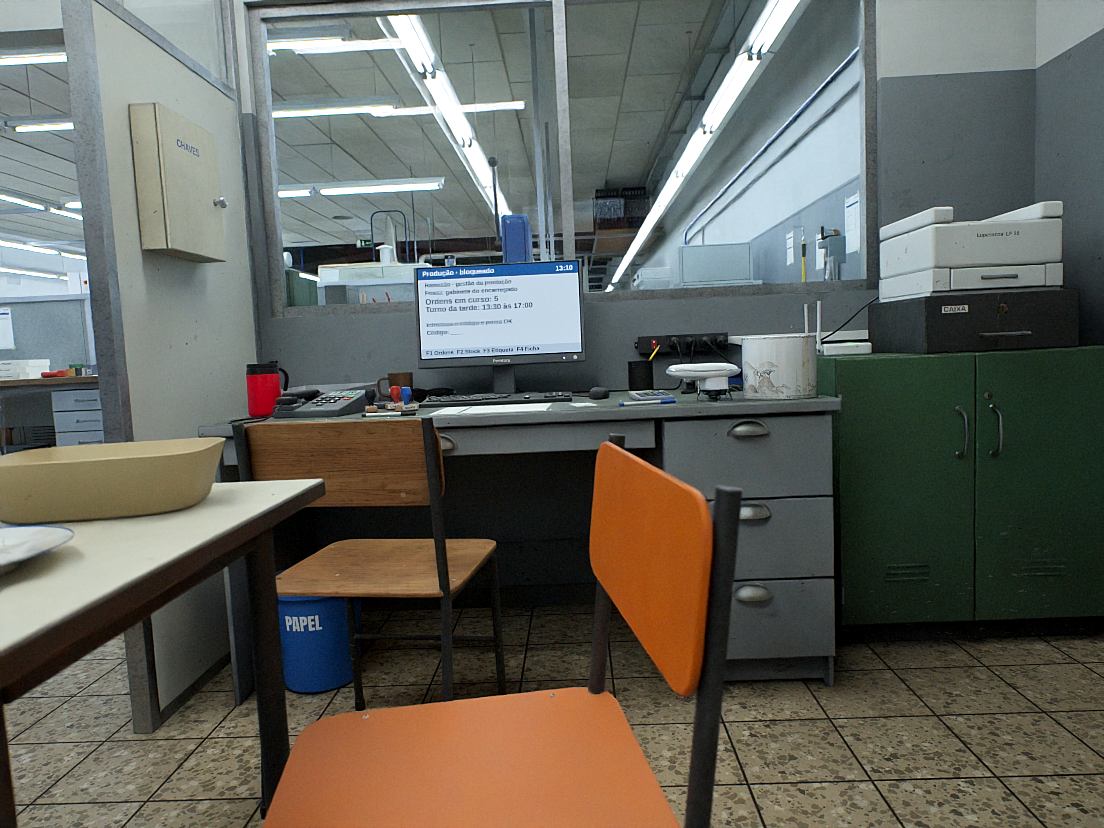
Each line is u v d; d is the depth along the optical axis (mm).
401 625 2481
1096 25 2135
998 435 2059
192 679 2029
